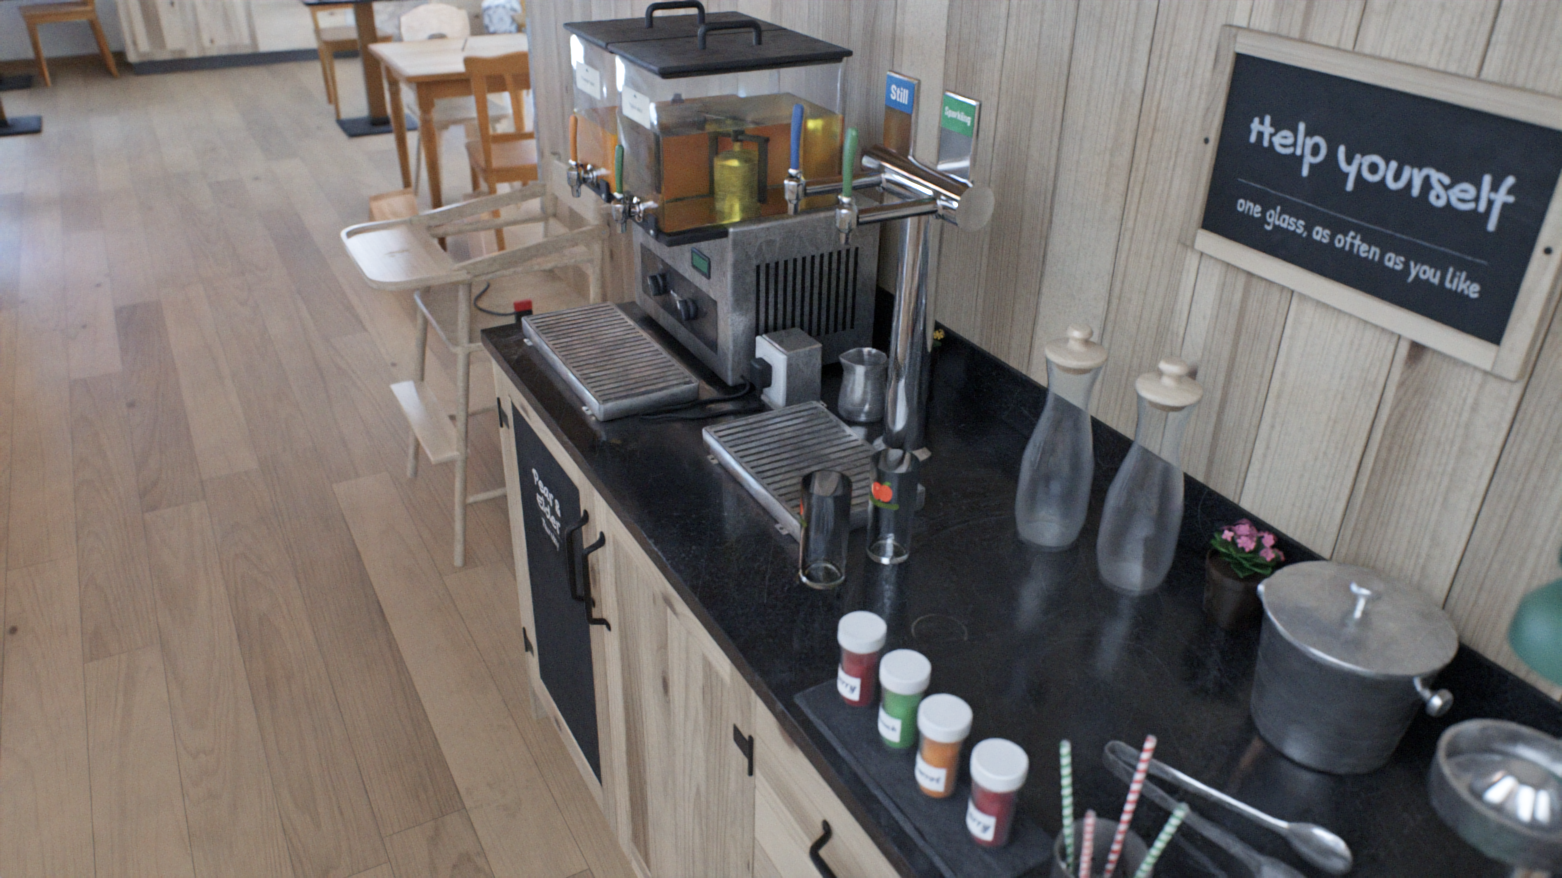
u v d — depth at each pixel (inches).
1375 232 45.51
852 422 68.99
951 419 69.60
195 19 301.39
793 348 68.13
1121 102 56.14
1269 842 41.73
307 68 313.70
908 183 57.81
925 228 58.53
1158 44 53.35
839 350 74.51
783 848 52.51
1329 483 50.55
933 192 56.12
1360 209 45.85
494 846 84.93
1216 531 56.40
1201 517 57.06
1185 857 41.07
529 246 106.09
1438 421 45.38
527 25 131.45
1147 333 58.12
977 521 59.89
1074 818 42.57
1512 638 28.69
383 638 105.30
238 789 89.07
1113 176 57.72
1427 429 45.87
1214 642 51.67
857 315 73.96
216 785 89.36
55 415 140.53
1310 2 46.12
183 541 117.90
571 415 68.98
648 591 61.94
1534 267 40.20
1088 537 58.82
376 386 149.12
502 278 122.05
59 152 239.41
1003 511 60.78
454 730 95.28
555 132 131.39
